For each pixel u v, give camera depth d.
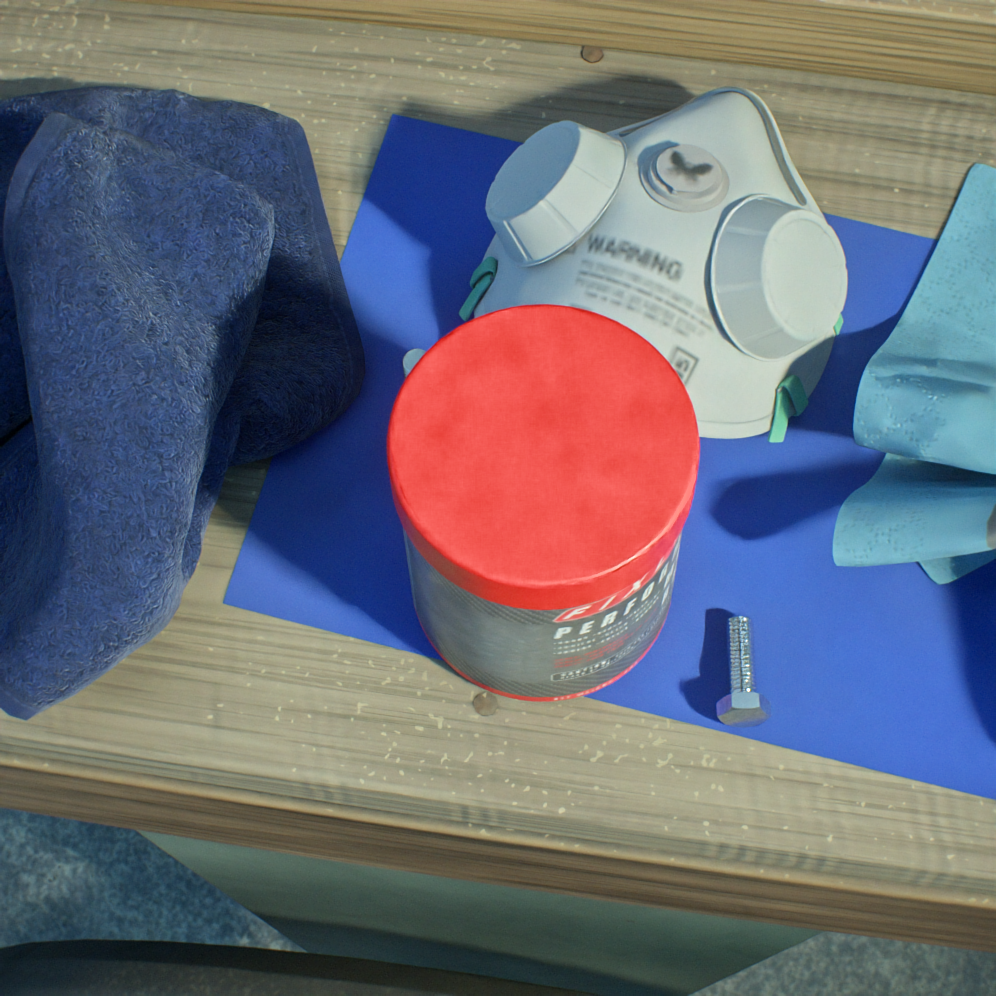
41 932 1.177
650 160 0.629
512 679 0.600
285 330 0.659
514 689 0.608
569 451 0.543
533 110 0.695
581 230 0.621
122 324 0.596
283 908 0.771
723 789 0.609
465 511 0.537
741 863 0.623
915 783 0.609
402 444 0.545
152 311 0.605
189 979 0.733
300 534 0.639
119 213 0.617
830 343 0.659
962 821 0.605
